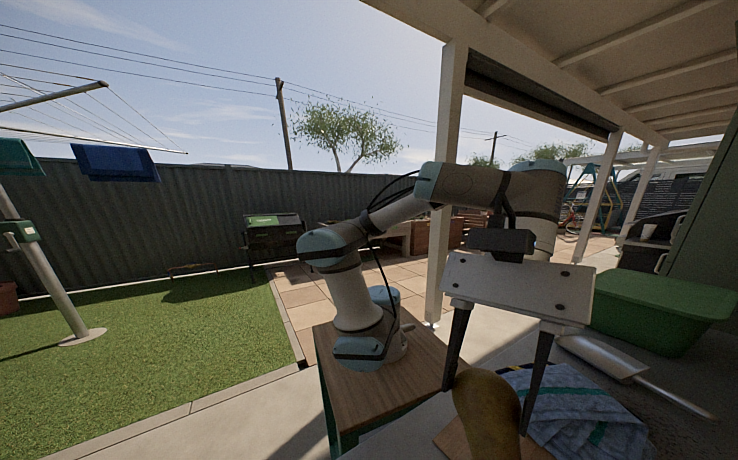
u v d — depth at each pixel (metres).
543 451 0.288
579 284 0.174
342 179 3.500
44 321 1.795
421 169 0.251
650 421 0.328
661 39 1.383
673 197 5.487
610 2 1.113
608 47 1.357
